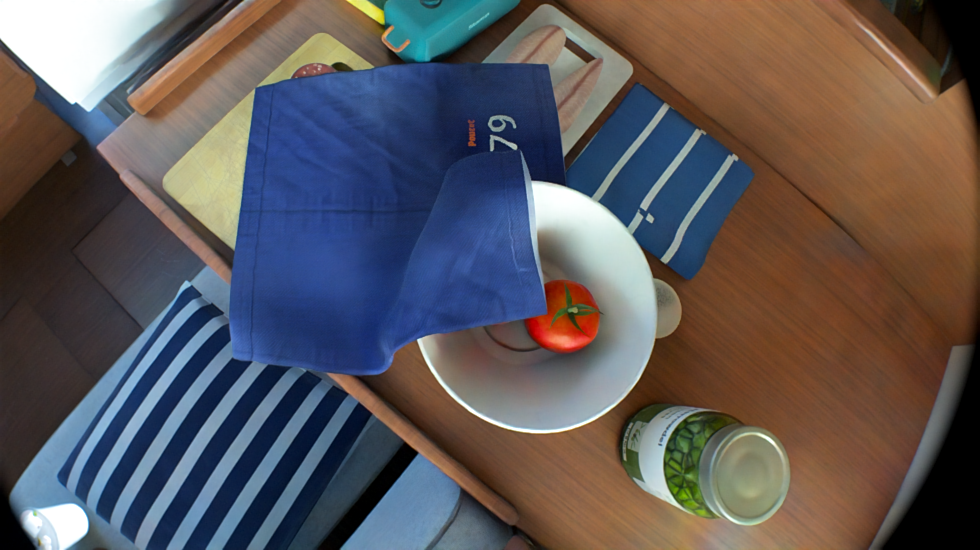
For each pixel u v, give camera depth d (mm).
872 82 375
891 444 451
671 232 478
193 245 405
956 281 440
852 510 426
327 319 413
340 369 388
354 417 708
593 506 405
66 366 1131
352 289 432
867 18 334
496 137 483
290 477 645
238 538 607
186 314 705
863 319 489
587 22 558
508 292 375
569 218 423
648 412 407
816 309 485
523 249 388
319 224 432
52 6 407
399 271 437
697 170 511
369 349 404
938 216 411
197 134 461
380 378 416
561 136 485
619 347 395
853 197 480
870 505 429
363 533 575
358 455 762
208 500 611
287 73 476
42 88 1339
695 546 403
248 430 645
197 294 747
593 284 430
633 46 540
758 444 303
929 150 374
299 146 452
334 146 455
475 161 413
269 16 509
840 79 396
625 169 500
